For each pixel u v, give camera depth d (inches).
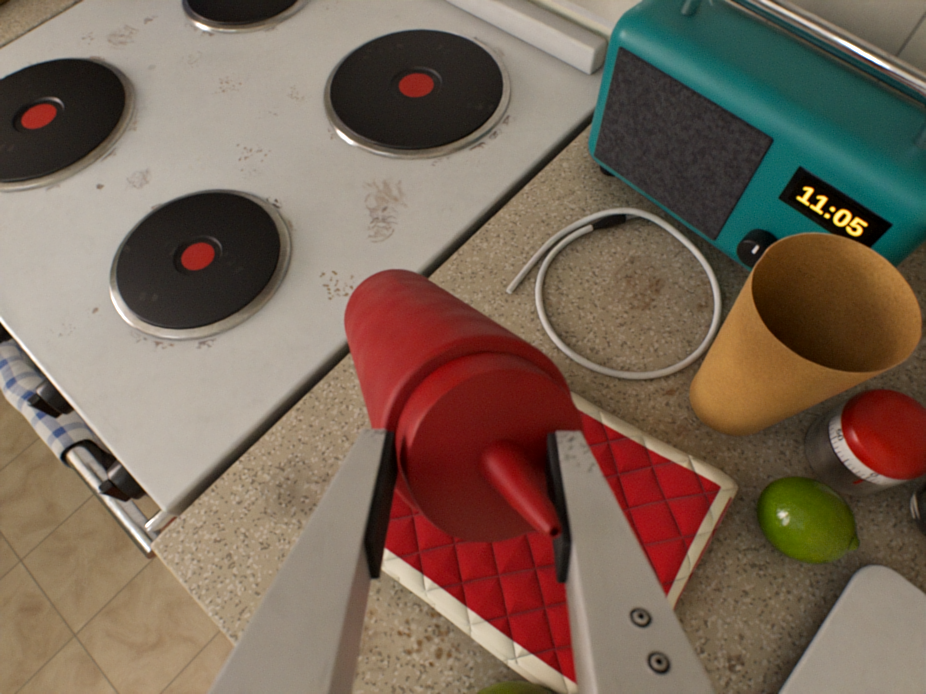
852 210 14.18
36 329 18.83
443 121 22.15
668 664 3.49
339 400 17.51
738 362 13.47
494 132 22.25
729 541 15.38
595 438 15.39
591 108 22.73
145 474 16.55
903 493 15.80
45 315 19.07
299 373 17.86
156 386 17.79
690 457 14.94
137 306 18.75
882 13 16.05
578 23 23.72
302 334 18.48
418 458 5.27
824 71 14.70
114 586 48.87
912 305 12.18
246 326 18.67
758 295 14.76
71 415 23.37
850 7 16.49
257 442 17.01
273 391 17.62
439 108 22.48
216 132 22.68
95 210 21.06
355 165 21.67
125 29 25.86
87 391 17.77
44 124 22.87
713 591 14.84
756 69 14.78
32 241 20.50
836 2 16.64
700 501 14.33
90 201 21.26
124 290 19.05
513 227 20.27
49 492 52.67
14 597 48.61
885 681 13.19
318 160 21.84
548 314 18.66
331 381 17.80
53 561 49.90
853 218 14.30
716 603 14.71
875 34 16.53
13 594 48.72
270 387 17.68
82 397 17.69
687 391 17.35
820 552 13.62
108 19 26.25
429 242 19.97
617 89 17.38
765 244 16.40
